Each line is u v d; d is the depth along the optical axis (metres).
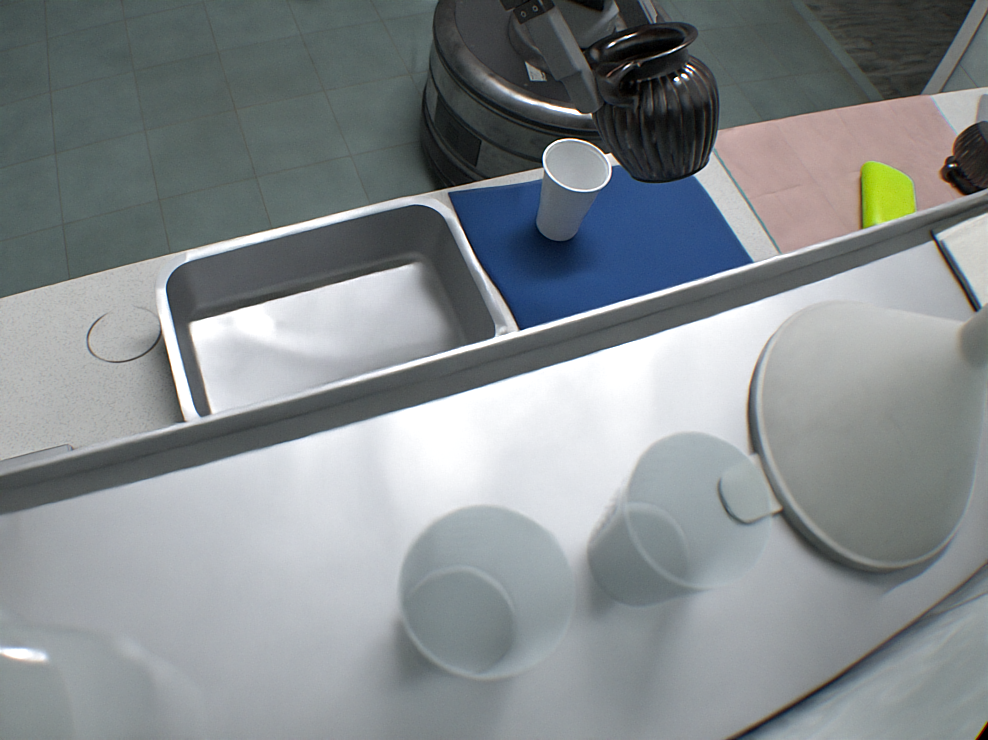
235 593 0.241
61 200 1.953
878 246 0.322
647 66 0.494
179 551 0.247
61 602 0.236
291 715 0.223
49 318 0.779
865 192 0.880
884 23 2.556
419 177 2.021
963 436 0.218
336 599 0.242
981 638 0.152
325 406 0.273
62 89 2.157
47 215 1.928
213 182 1.992
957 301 0.308
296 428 0.271
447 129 1.791
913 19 2.607
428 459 0.267
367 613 0.240
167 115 2.108
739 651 0.233
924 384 0.220
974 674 0.126
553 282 0.817
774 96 2.261
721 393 0.282
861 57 2.419
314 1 2.372
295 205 1.962
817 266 0.314
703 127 0.504
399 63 2.236
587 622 0.239
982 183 0.884
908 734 0.120
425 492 0.261
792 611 0.240
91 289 0.798
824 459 0.245
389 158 2.050
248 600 0.241
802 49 2.402
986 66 1.748
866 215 0.860
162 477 0.260
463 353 0.272
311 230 0.753
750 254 0.851
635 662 0.232
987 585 0.213
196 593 0.241
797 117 0.969
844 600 0.241
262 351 0.766
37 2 2.367
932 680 0.149
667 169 0.525
